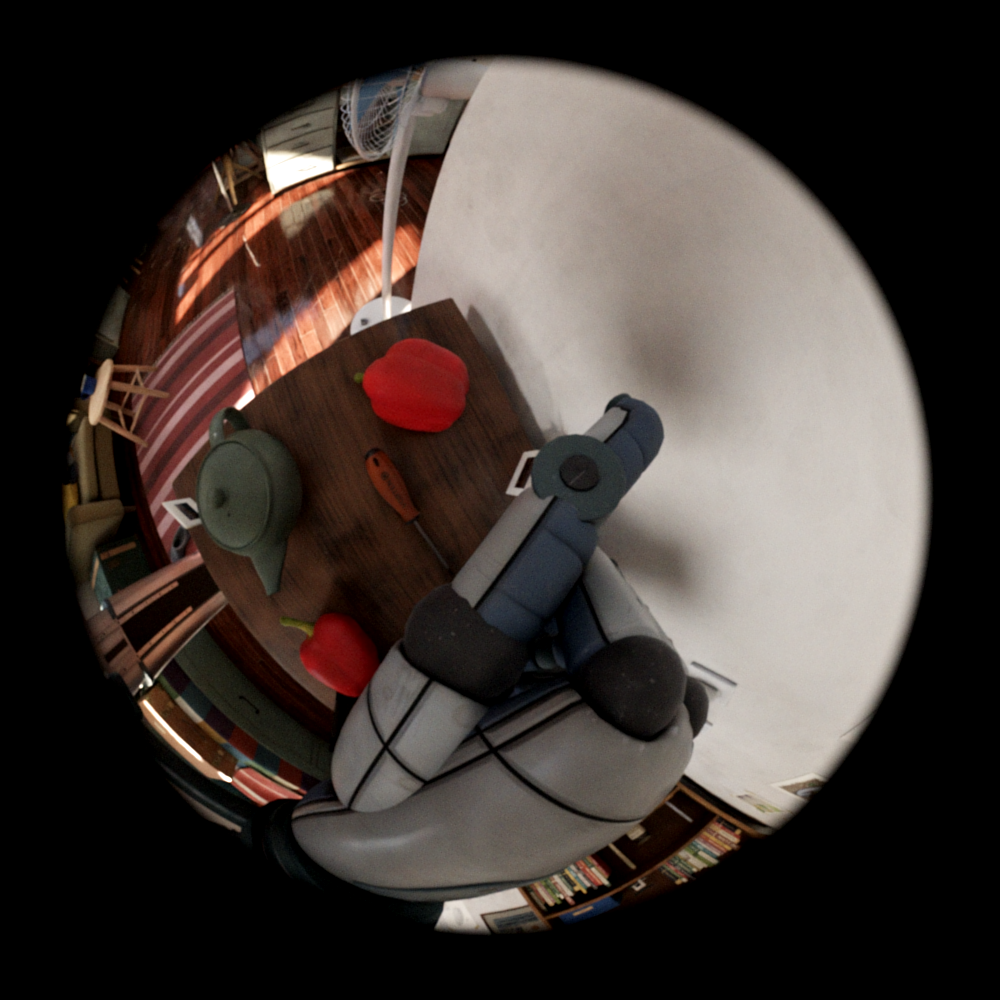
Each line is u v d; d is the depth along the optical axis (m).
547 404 0.256
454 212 0.155
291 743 0.563
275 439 0.151
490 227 0.146
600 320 0.143
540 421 0.286
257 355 0.638
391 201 0.260
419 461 0.236
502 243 0.153
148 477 0.366
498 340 0.258
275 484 0.138
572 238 0.108
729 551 0.138
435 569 0.250
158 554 0.410
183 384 0.443
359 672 0.163
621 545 0.272
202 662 0.400
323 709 0.823
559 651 0.075
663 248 0.071
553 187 0.080
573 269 0.128
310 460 0.195
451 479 0.249
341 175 0.474
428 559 0.246
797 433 0.063
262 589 0.177
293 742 0.581
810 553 0.068
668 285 0.086
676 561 0.200
